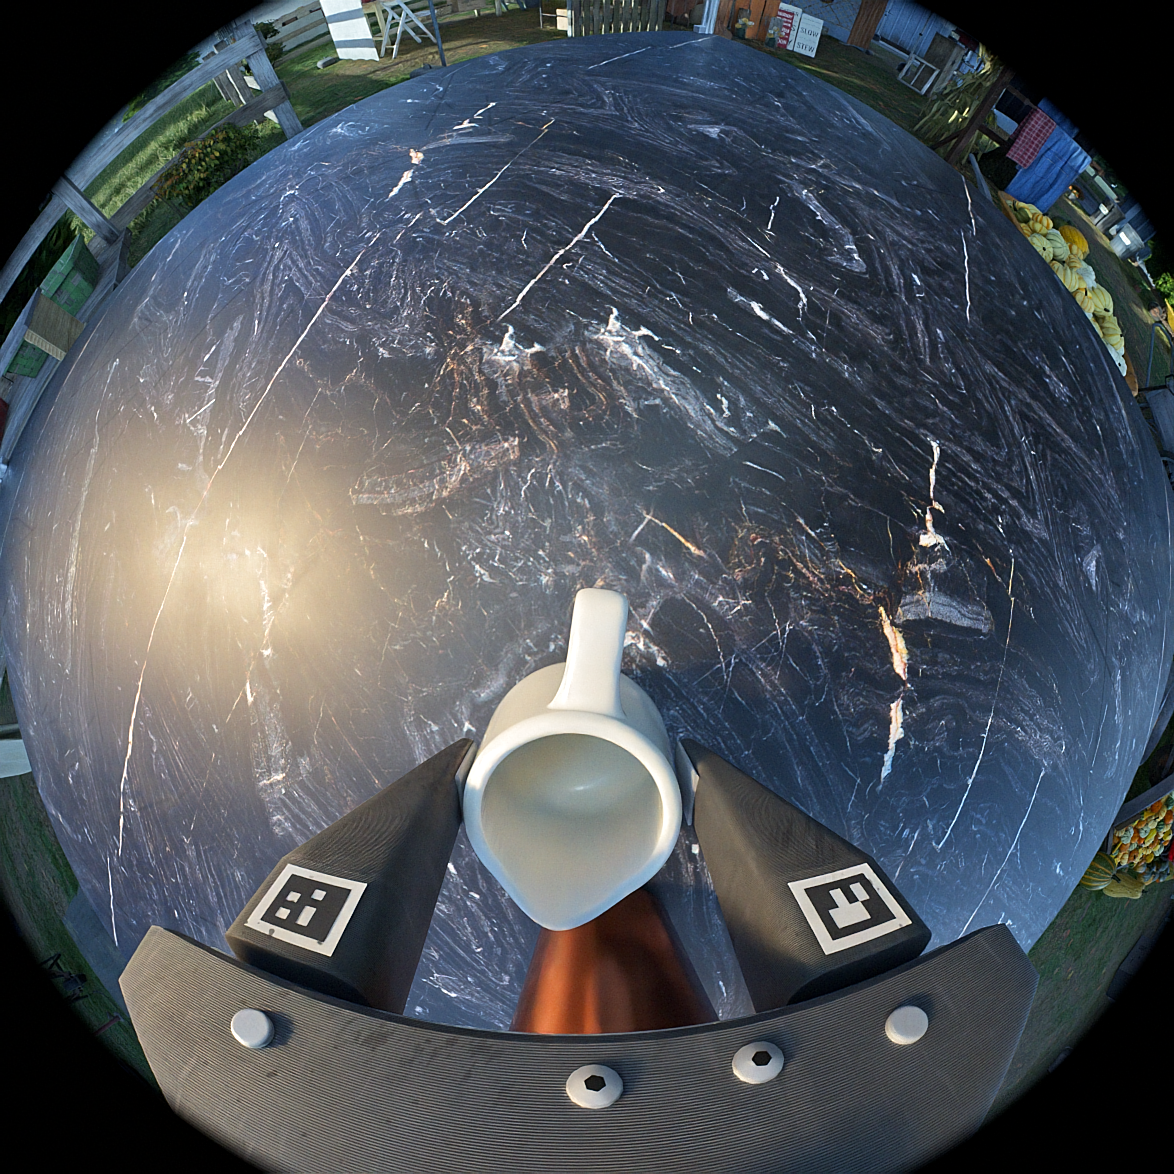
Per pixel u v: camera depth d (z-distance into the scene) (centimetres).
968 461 21.8
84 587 20.3
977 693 20.0
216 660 20.0
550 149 25.0
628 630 20.4
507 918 18.6
